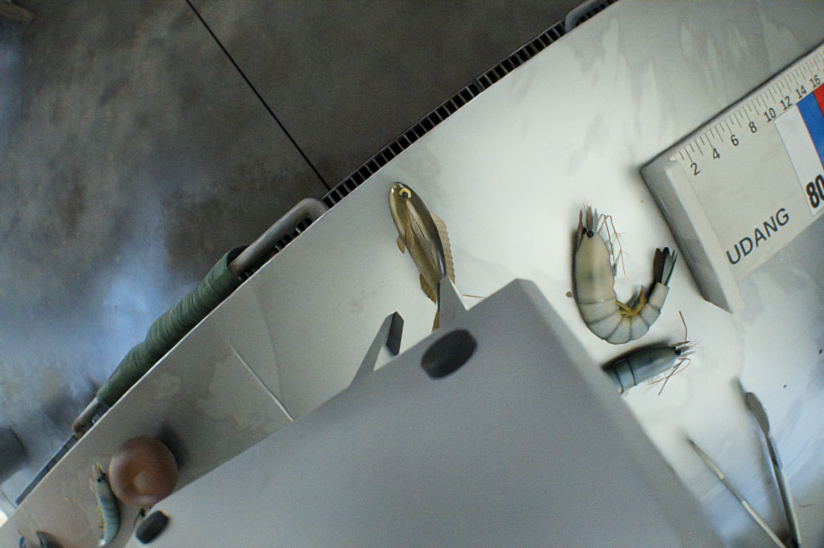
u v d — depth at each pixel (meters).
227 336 0.322
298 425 0.058
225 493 0.052
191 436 0.344
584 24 0.263
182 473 0.354
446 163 0.288
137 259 1.214
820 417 0.309
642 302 0.288
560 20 1.025
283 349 0.321
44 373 1.336
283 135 1.118
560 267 0.297
